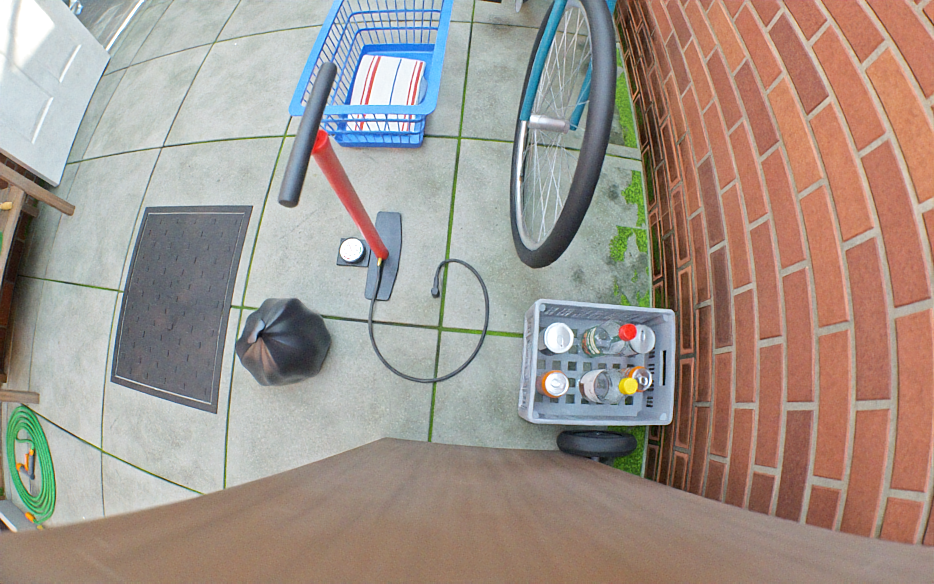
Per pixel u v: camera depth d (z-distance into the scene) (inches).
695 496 15.49
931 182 7.67
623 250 42.46
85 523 5.29
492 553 9.86
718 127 27.35
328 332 39.38
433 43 50.19
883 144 10.52
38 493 34.56
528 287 41.67
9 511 30.25
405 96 46.04
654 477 34.19
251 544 7.86
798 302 18.30
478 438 38.23
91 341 40.80
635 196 44.02
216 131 47.71
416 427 38.57
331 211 44.05
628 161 45.19
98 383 39.42
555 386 34.43
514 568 8.77
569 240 25.75
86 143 49.45
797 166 18.08
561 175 44.71
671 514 13.02
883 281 11.42
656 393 35.19
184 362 40.07
